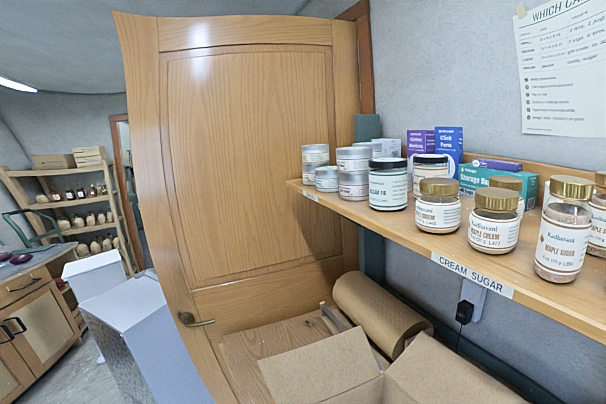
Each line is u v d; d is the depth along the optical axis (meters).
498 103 0.579
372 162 0.508
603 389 0.430
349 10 0.998
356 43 1.017
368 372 0.503
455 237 0.389
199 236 0.896
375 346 0.834
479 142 0.658
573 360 0.466
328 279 1.189
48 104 2.246
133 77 0.662
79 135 2.401
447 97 0.717
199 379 1.260
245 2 1.242
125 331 0.886
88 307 1.020
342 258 1.200
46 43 1.395
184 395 1.138
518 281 0.257
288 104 0.954
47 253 1.663
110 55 1.546
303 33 0.909
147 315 1.008
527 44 0.461
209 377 0.995
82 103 2.357
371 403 0.518
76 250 2.399
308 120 1.004
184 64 0.740
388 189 0.506
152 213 0.793
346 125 1.078
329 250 1.166
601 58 0.360
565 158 0.453
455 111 0.705
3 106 2.148
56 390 1.453
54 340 1.565
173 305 0.878
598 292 0.207
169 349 1.099
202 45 0.750
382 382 0.513
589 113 0.389
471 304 0.714
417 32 0.746
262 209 0.992
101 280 1.589
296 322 0.996
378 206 0.522
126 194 2.840
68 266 1.562
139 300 1.114
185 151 0.816
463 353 0.766
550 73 0.436
